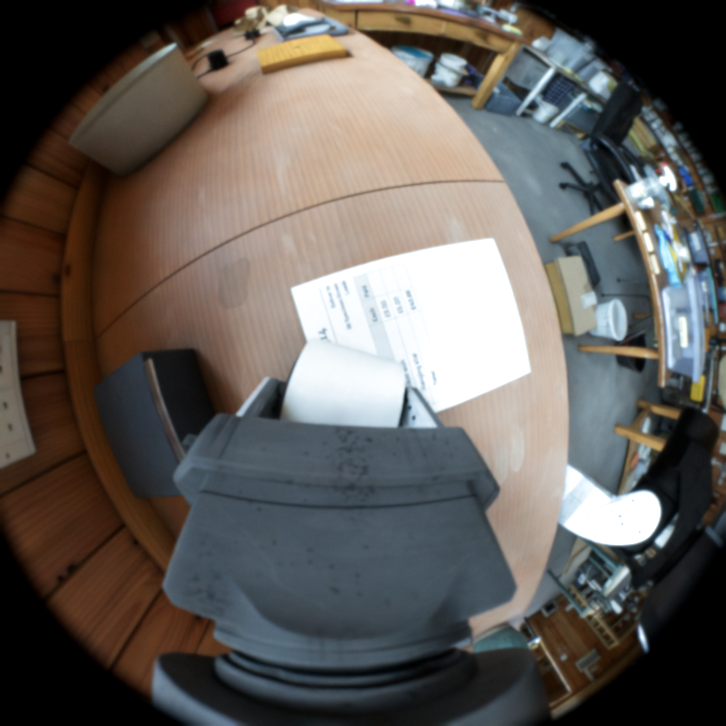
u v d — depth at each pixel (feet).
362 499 0.176
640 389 4.008
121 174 0.459
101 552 0.281
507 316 0.670
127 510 0.520
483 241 0.641
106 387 0.390
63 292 0.375
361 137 0.579
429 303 0.655
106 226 0.529
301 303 0.639
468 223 0.633
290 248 0.620
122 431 0.406
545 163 3.178
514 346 0.681
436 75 2.152
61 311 0.381
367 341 0.657
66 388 0.411
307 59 0.443
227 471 0.172
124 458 0.414
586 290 2.826
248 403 0.329
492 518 0.756
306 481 0.182
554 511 0.788
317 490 0.178
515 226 0.639
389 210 0.620
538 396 0.706
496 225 0.637
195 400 0.569
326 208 0.611
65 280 0.376
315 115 0.553
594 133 1.307
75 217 0.335
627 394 3.955
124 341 0.610
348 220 0.619
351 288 0.641
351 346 0.657
